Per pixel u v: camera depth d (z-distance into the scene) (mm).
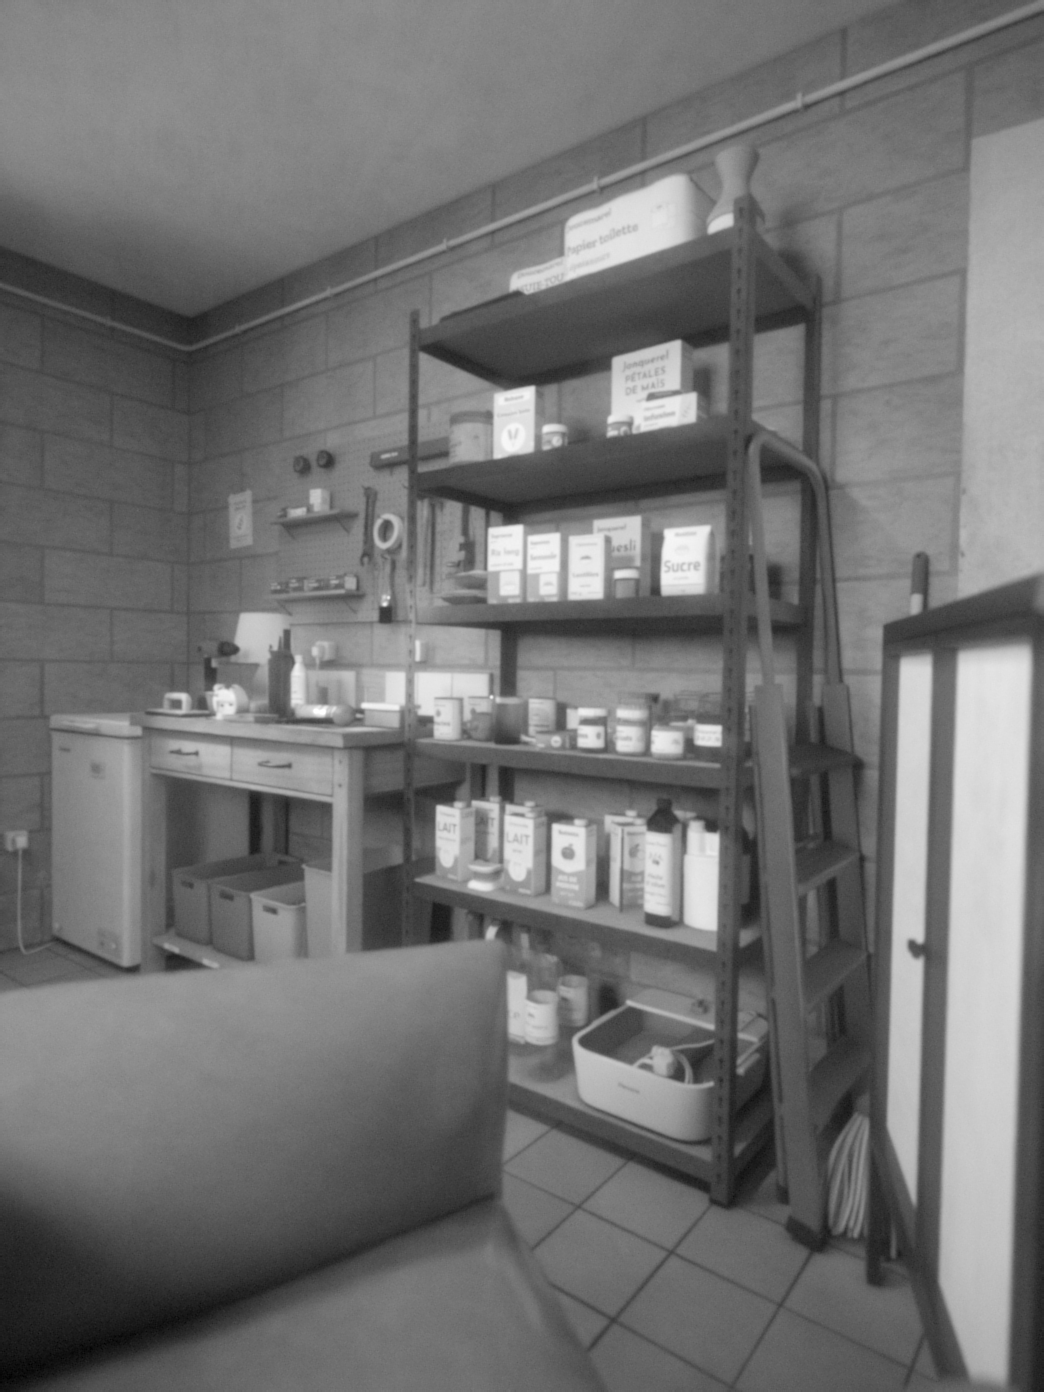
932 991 1019
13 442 2962
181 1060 761
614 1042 2006
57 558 3091
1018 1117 699
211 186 2522
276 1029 810
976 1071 890
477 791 2486
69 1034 754
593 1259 1470
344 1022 840
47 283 3036
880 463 1827
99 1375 651
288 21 1872
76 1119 707
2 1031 746
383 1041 845
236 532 3297
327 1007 845
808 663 1899
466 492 2284
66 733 2995
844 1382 1222
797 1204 1517
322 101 2135
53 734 3060
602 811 2276
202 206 2633
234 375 3299
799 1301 1379
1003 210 1518
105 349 3209
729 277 1776
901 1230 1151
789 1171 1525
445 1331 689
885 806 1368
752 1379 1225
